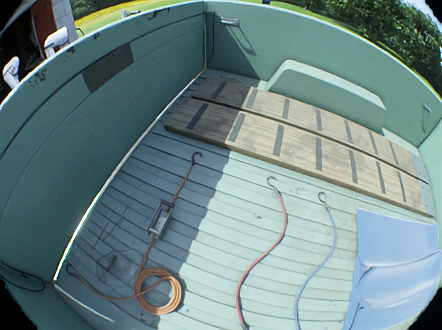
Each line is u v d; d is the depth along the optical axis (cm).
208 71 115.4
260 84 108.1
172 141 75.2
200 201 58.7
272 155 67.8
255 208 58.8
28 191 26.0
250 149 69.0
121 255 44.7
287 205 59.1
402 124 83.5
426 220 49.8
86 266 39.8
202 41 97.5
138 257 45.8
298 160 67.0
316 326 32.4
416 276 29.9
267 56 96.7
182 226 53.6
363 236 49.5
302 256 47.9
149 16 49.5
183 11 66.3
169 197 59.4
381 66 67.2
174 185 61.7
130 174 63.1
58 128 33.7
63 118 34.5
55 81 28.1
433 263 26.3
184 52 83.8
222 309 38.0
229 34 93.2
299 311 37.1
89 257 41.9
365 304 29.6
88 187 50.2
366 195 61.8
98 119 47.8
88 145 46.5
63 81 30.6
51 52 74.6
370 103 75.7
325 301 37.7
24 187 24.6
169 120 76.9
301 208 58.4
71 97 35.0
